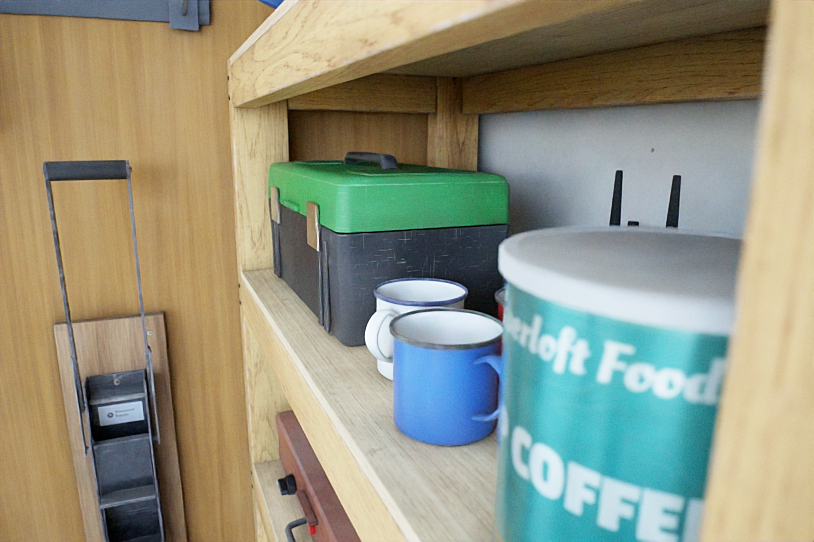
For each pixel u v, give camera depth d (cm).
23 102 83.9
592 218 83.8
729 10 46.3
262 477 98.3
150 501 102.4
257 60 65.0
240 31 94.4
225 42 93.8
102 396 95.3
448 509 34.0
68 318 85.5
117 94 88.9
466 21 22.7
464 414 40.4
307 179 67.3
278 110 91.6
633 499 19.3
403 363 41.1
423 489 36.0
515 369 23.3
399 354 41.4
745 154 60.7
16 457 93.6
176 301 99.3
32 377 92.2
